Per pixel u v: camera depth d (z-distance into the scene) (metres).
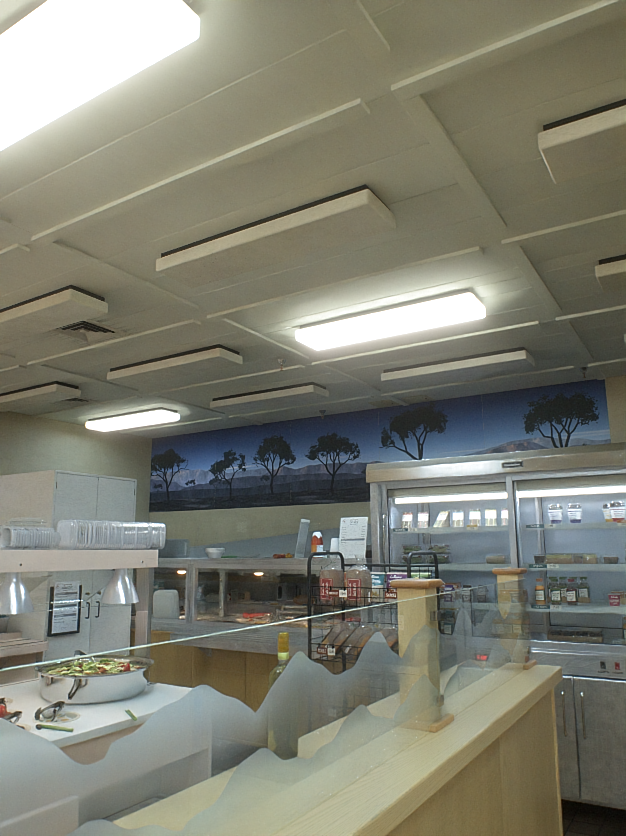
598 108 2.206
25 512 4.768
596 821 3.394
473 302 3.778
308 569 3.675
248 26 1.854
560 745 3.337
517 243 3.174
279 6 1.784
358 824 1.171
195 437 8.370
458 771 1.586
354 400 6.545
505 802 1.999
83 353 4.899
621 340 4.751
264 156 2.487
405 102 2.155
